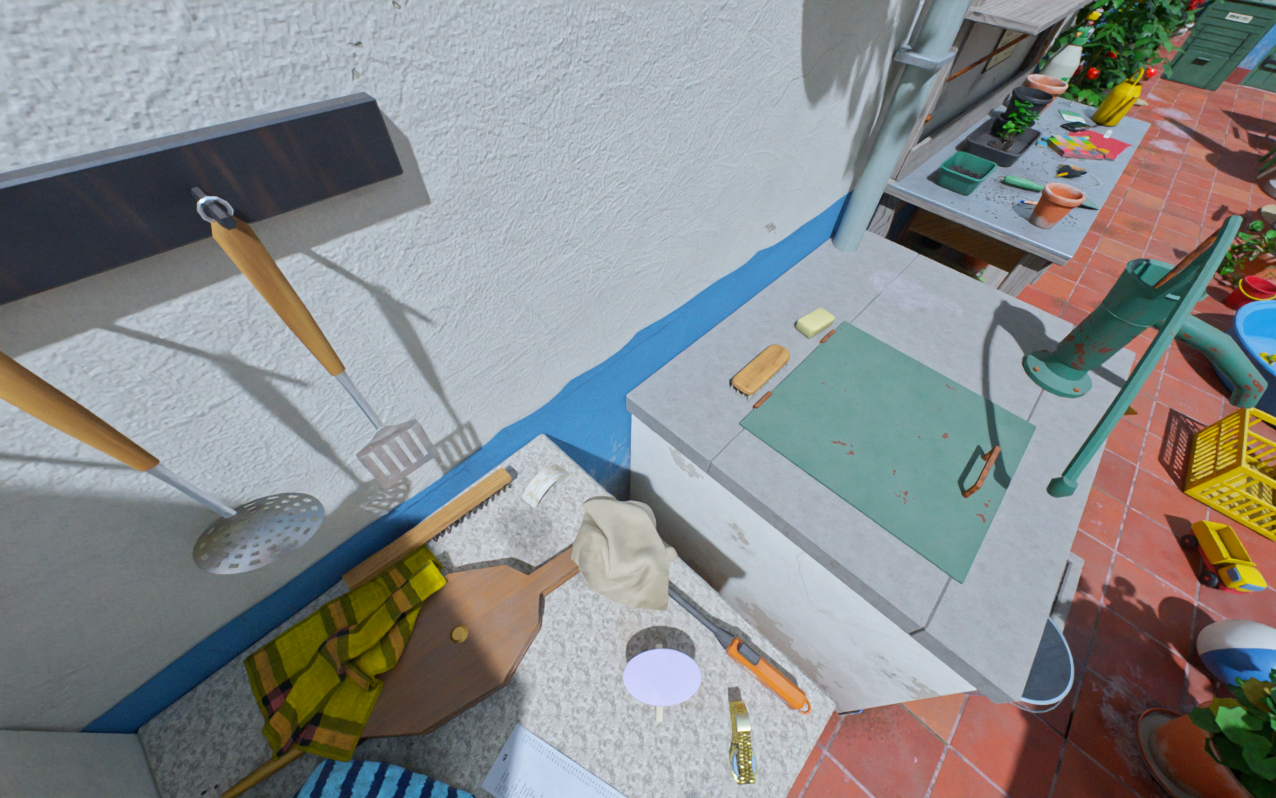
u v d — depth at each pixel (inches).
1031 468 37.51
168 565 18.28
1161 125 172.14
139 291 13.03
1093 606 59.19
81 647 17.58
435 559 26.99
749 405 39.79
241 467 18.20
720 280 40.94
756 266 45.44
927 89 41.86
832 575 34.58
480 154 18.11
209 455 17.02
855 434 38.21
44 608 15.87
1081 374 41.91
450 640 23.31
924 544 32.56
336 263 16.48
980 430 39.29
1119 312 36.92
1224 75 198.79
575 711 22.90
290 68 12.71
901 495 34.90
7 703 16.75
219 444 17.06
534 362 28.13
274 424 18.19
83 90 10.41
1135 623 58.17
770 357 41.36
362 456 19.48
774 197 39.62
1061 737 50.13
